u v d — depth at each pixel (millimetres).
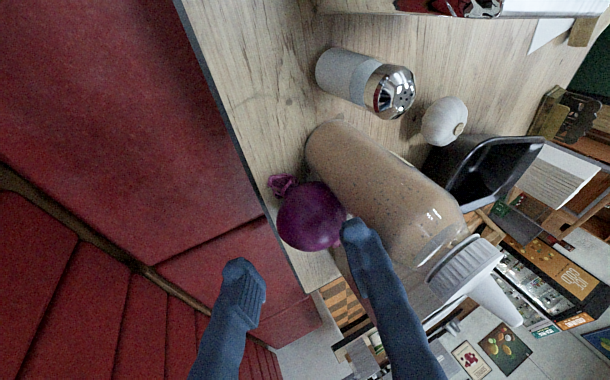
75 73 292
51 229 365
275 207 253
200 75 373
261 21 139
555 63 339
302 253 336
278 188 225
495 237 1499
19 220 317
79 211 410
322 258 373
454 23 204
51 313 320
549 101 388
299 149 219
